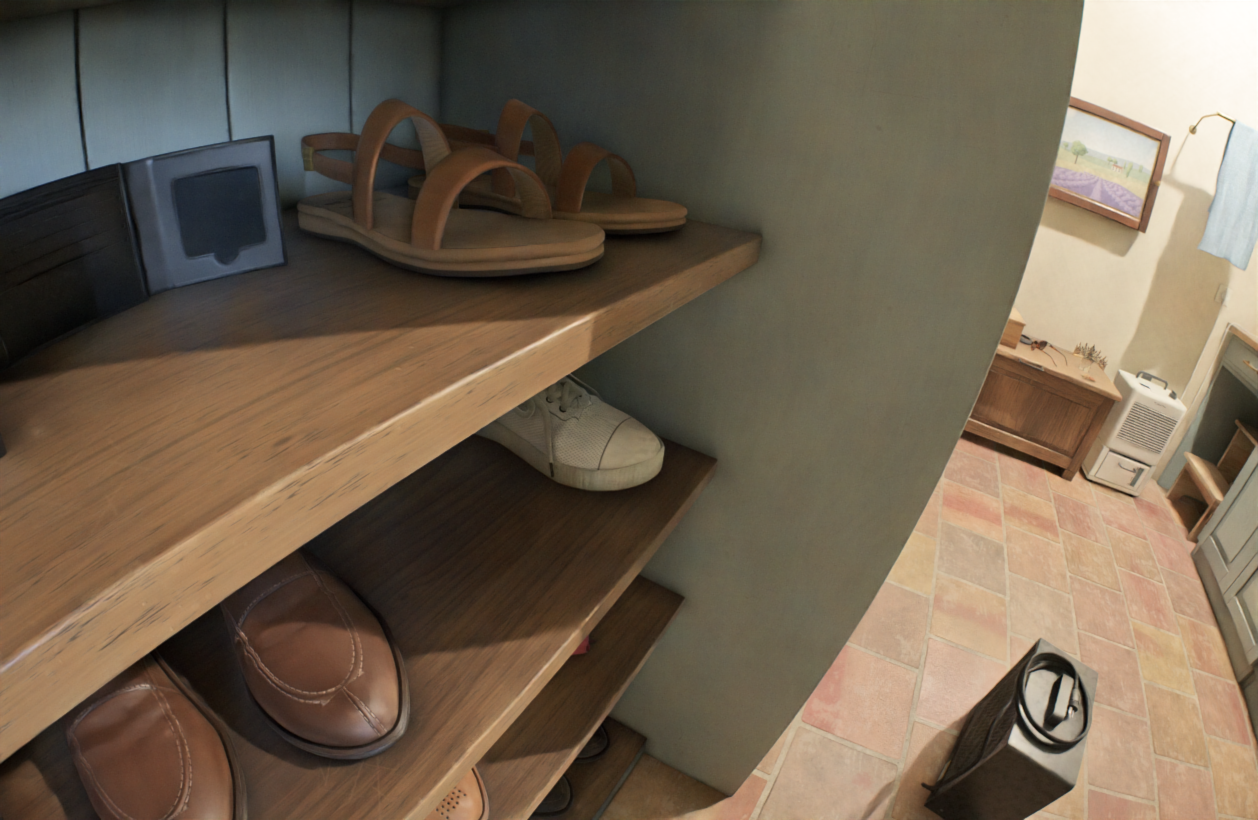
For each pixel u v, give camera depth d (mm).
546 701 467
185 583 85
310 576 265
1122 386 1623
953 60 256
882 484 412
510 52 416
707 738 733
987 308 313
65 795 128
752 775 839
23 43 134
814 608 506
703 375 462
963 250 307
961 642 1112
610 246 303
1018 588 1265
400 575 334
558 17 378
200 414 123
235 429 119
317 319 185
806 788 812
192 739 173
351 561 337
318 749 204
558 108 420
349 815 189
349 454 122
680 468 473
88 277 157
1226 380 1421
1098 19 1236
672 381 482
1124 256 1587
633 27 354
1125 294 1641
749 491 488
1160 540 1429
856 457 415
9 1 97
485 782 384
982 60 246
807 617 517
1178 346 1557
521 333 186
